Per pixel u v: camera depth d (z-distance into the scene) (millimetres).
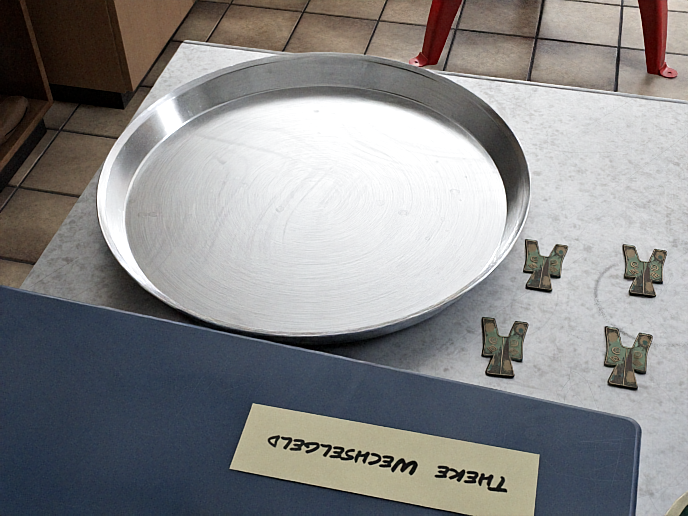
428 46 2286
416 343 503
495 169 598
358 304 520
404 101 652
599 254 547
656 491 437
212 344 389
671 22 2424
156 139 623
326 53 661
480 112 616
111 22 2032
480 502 334
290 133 629
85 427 361
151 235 562
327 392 370
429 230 560
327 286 530
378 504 335
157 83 679
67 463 350
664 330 505
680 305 518
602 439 352
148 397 371
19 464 350
